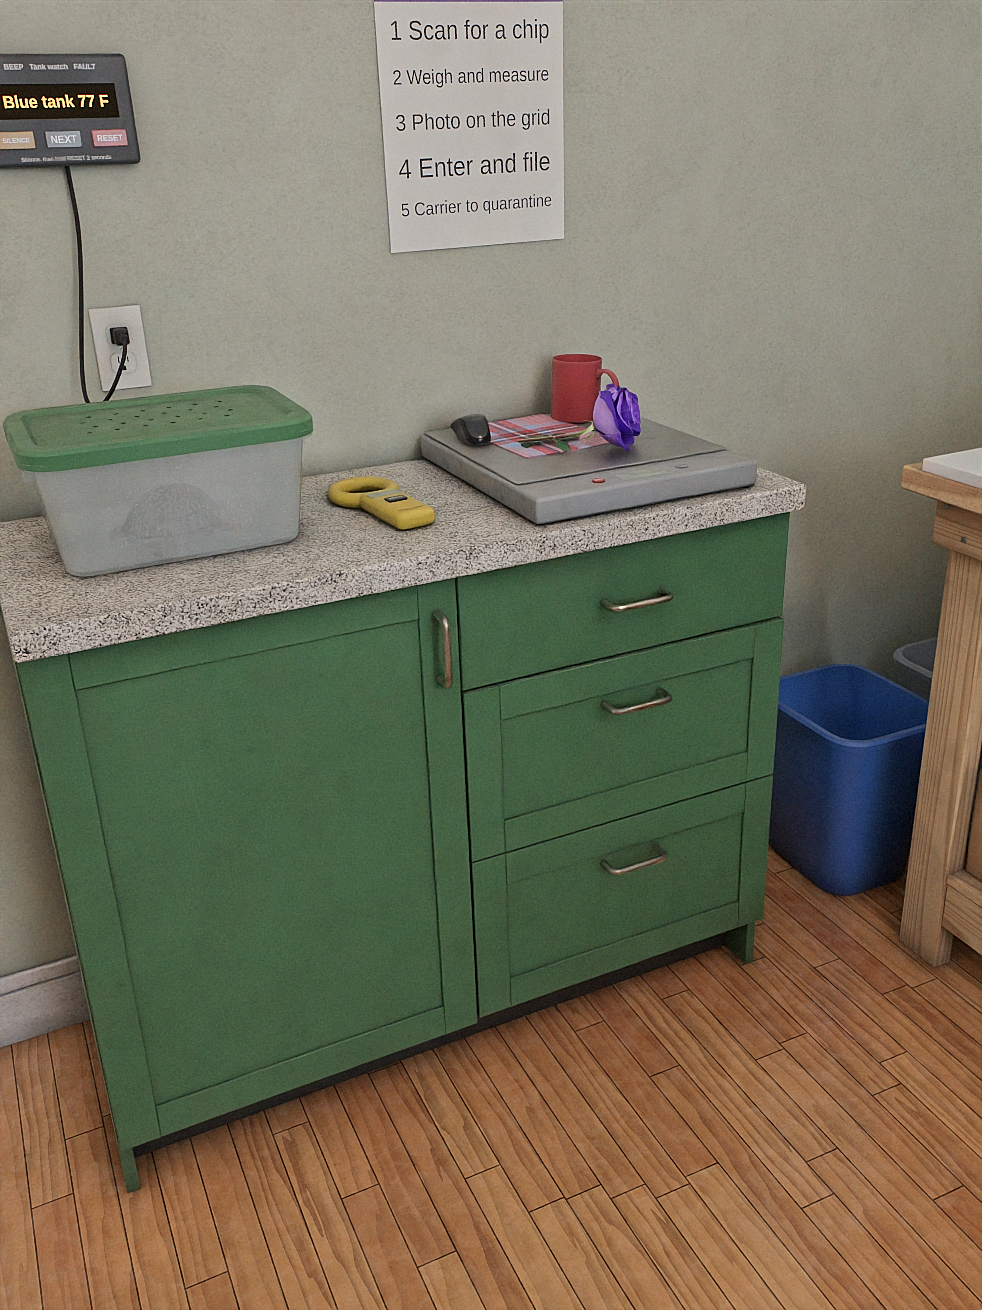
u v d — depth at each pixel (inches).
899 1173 67.07
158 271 66.20
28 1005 78.51
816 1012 78.91
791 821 92.12
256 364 70.30
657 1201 65.81
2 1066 77.24
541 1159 68.66
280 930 64.75
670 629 68.86
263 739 60.09
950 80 83.87
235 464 71.92
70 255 64.07
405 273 72.16
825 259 84.81
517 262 74.98
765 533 69.30
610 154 75.06
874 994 80.33
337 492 66.89
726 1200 65.74
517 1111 71.97
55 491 68.07
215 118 64.70
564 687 66.90
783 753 90.60
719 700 72.51
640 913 76.24
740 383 85.54
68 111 60.78
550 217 74.74
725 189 79.40
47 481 67.69
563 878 72.31
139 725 56.98
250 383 70.55
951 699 75.62
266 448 72.38
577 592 65.12
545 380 78.78
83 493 68.76
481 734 65.62
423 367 74.81
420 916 68.57
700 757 73.55
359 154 68.54
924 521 98.30
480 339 75.77
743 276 82.42
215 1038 65.49
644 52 73.64
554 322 77.55
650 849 74.57
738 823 77.10
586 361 76.92
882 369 90.63
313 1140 70.55
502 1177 67.61
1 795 73.19
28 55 59.30
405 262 71.92
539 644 65.29
